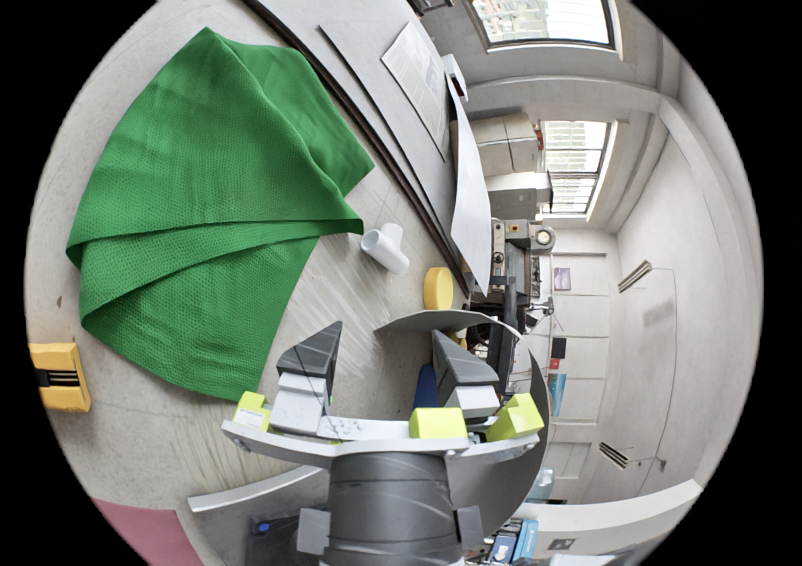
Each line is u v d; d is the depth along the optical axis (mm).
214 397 118
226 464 111
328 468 86
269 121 128
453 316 339
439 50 1408
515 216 3450
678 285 1257
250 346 148
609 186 2339
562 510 711
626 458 1157
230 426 71
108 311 54
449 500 59
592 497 1808
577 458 2789
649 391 1610
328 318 224
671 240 1366
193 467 85
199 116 86
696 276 849
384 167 302
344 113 223
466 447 72
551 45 891
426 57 411
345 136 211
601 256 3683
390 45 275
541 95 1494
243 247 137
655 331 1802
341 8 154
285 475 152
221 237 121
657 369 1549
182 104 69
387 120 274
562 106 1579
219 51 64
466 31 1100
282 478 146
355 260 258
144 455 52
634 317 2596
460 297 651
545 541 523
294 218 180
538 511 729
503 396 3971
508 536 532
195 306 107
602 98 1083
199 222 106
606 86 905
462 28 1075
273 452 77
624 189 2274
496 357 962
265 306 162
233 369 133
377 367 299
